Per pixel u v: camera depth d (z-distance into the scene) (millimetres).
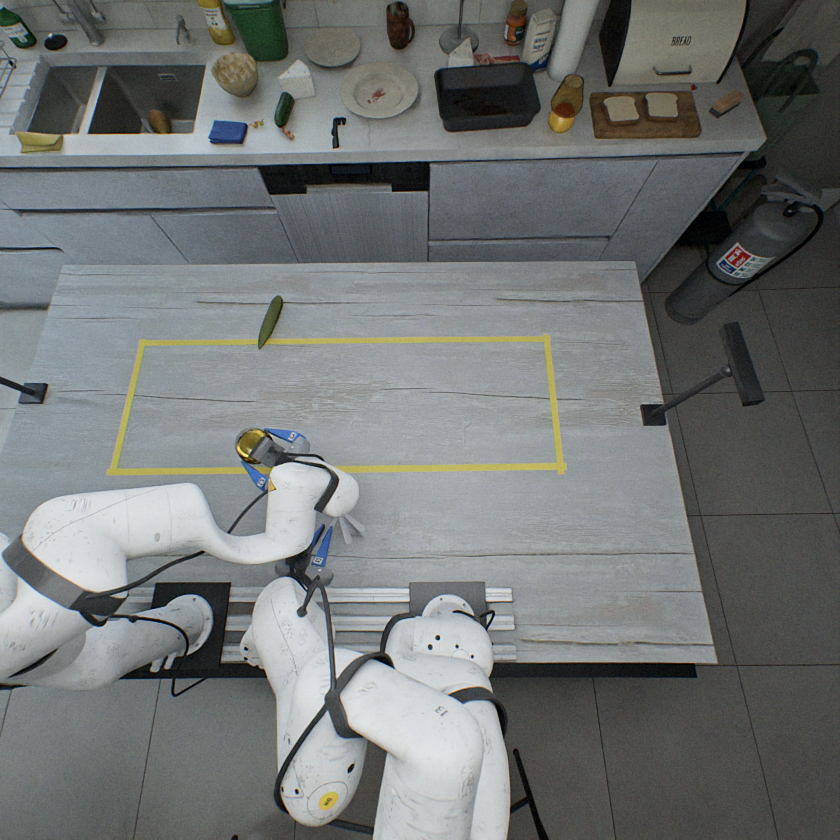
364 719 343
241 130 1302
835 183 2179
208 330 1176
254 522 1006
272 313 1151
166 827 1487
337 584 960
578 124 1316
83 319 1190
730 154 1367
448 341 1158
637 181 1440
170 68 1483
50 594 370
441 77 1335
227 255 1750
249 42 1361
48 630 380
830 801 1496
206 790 1519
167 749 1559
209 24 1393
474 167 1372
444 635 619
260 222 1580
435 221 1595
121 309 1200
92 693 1619
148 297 1213
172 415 1095
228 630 905
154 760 1549
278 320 1184
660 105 1294
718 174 1424
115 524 438
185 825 1488
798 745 1551
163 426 1086
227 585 927
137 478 1043
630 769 1529
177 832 1482
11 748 1566
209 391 1116
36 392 1106
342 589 929
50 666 542
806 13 1409
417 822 314
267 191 1447
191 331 1175
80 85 1533
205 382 1125
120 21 1451
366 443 1067
